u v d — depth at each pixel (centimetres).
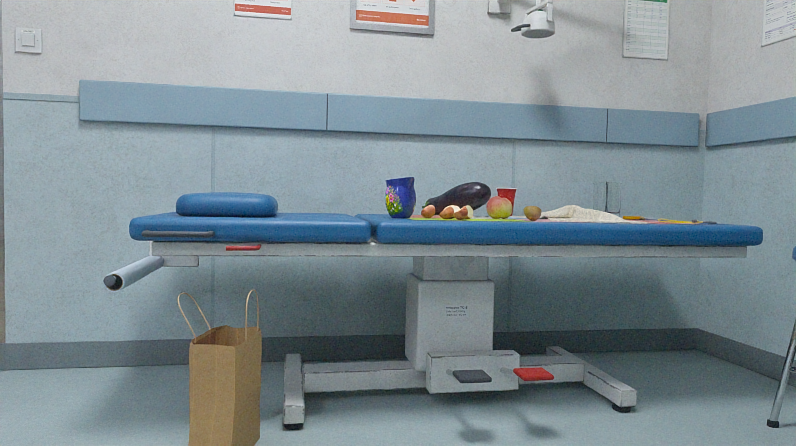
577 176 247.0
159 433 157.8
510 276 243.6
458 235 162.8
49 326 211.9
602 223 175.5
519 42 239.2
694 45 254.0
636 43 248.4
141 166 214.9
